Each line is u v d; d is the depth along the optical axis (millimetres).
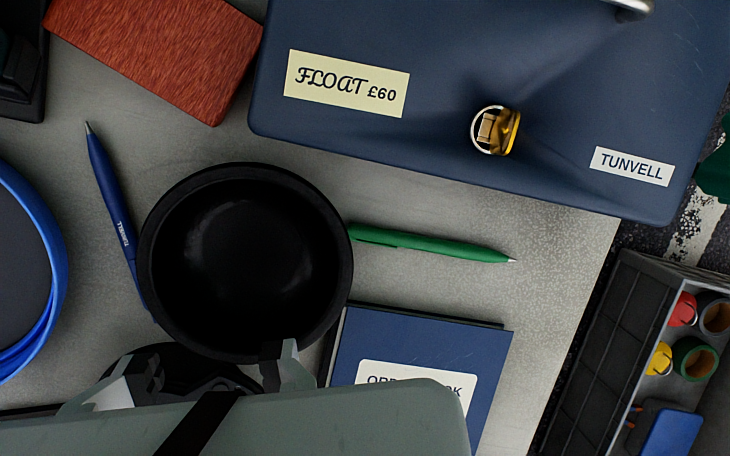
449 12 255
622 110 280
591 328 1270
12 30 302
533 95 272
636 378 1099
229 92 313
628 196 294
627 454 1399
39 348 333
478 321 405
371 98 261
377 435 163
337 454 157
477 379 405
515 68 267
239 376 324
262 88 253
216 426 165
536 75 269
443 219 380
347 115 262
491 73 266
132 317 370
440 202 376
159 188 348
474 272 395
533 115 275
